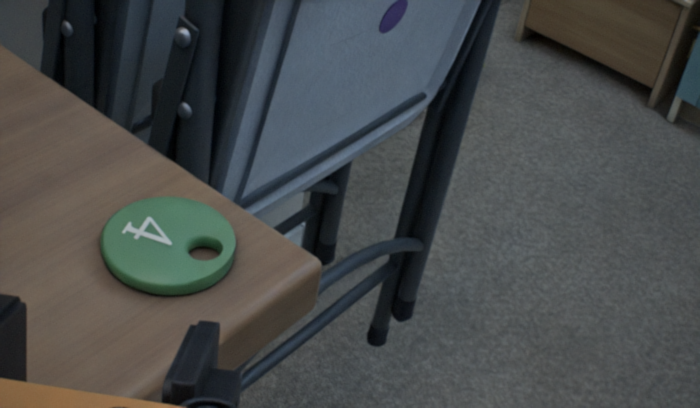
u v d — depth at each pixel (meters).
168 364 0.291
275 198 0.777
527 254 1.587
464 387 1.323
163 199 0.345
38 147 0.371
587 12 2.074
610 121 1.997
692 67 1.921
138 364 0.288
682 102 2.018
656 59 2.009
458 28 0.851
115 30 0.676
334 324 1.391
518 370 1.364
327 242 1.206
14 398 0.138
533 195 1.730
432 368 1.345
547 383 1.349
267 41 0.588
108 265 0.316
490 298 1.484
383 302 1.169
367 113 0.819
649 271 1.595
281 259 0.338
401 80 0.828
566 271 1.564
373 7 0.680
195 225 0.336
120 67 0.717
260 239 0.345
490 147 1.841
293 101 0.683
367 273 1.493
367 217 1.608
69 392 0.144
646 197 1.780
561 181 1.781
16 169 0.357
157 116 0.603
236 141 0.646
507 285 1.515
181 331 0.302
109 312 0.304
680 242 1.677
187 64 0.559
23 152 0.367
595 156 1.872
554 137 1.907
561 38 2.151
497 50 2.187
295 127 0.715
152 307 0.309
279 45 0.603
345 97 0.750
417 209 1.069
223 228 0.336
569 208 1.713
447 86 0.937
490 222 1.645
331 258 1.228
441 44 0.853
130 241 0.324
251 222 0.352
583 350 1.415
